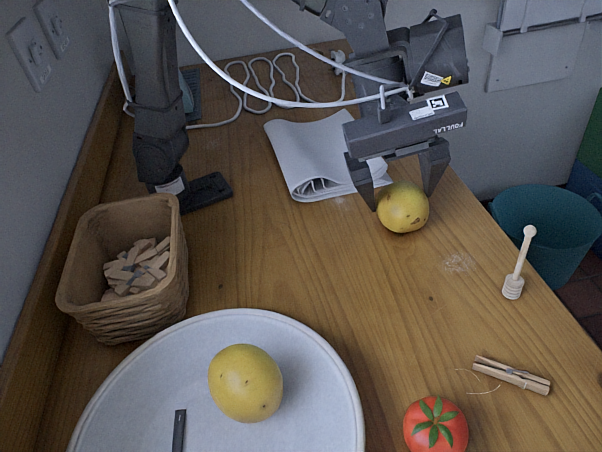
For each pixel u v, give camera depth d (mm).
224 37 1224
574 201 1634
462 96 1490
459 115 449
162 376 479
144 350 494
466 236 627
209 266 635
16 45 623
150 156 644
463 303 542
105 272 594
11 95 598
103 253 630
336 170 746
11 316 499
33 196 601
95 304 488
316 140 835
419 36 481
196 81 1135
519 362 477
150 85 572
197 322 514
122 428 440
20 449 439
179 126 643
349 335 524
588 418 428
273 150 852
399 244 629
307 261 622
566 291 1623
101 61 1027
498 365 465
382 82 491
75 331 571
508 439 421
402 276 584
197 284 611
